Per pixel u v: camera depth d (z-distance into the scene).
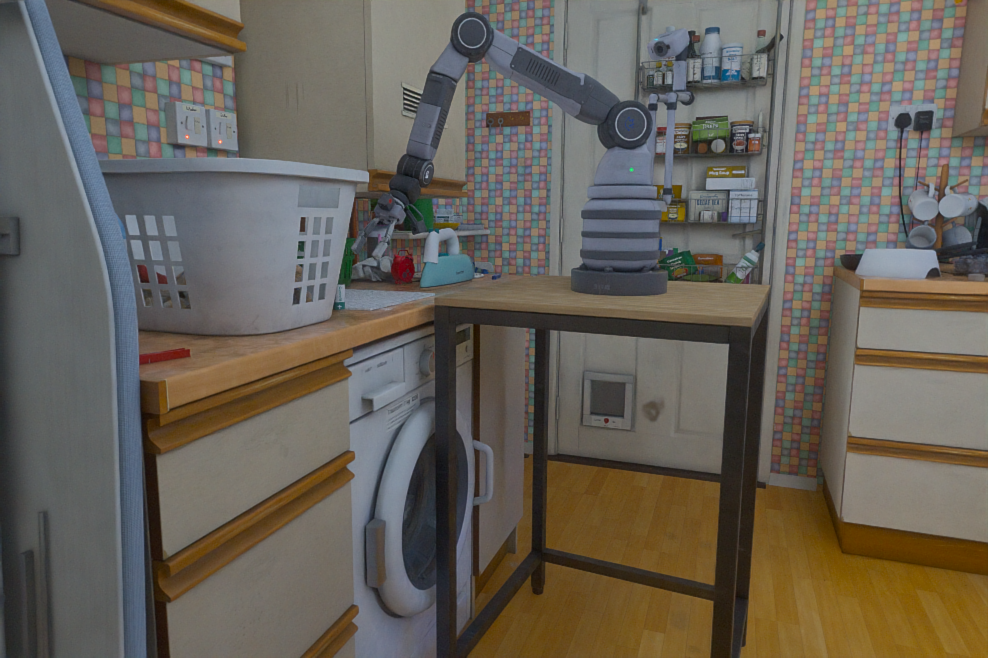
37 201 0.713
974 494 2.020
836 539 2.304
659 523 2.410
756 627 1.806
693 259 2.622
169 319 1.010
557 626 1.801
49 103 0.694
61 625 0.758
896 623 1.833
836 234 2.559
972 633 1.795
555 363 2.994
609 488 2.715
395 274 1.747
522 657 1.675
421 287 1.614
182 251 0.962
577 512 2.493
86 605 0.743
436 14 1.816
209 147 1.558
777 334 2.666
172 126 1.454
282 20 1.578
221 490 0.852
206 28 1.143
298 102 1.595
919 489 2.067
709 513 2.495
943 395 2.009
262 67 1.614
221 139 1.573
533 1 2.811
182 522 0.793
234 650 0.894
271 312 1.006
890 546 2.159
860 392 2.082
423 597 1.394
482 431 1.758
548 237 2.934
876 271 2.105
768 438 2.734
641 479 2.811
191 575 0.813
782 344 2.679
